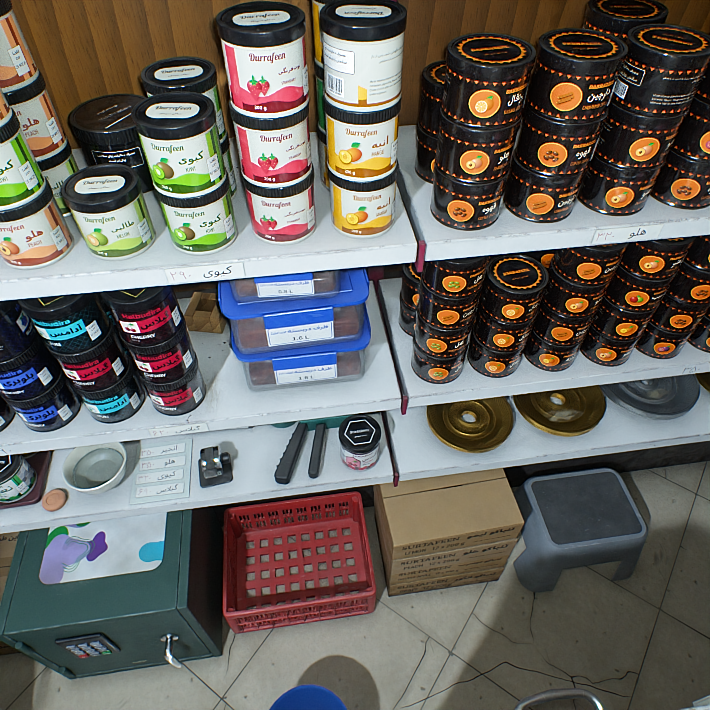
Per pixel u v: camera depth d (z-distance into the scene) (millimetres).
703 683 1468
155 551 1271
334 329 794
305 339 789
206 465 981
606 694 1451
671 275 761
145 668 1490
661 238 681
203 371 890
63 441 813
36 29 676
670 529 1747
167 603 1200
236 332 826
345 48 488
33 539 1293
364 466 1028
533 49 538
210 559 1492
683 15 774
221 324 935
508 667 1493
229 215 610
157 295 669
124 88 741
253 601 1592
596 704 658
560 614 1581
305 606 1445
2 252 590
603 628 1557
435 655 1512
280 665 1495
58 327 670
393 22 477
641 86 562
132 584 1226
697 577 1649
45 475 1026
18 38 544
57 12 666
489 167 589
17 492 984
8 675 1479
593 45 547
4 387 732
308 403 848
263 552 1686
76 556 1263
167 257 616
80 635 1235
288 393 861
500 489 1422
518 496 1639
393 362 939
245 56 479
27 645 1232
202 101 543
